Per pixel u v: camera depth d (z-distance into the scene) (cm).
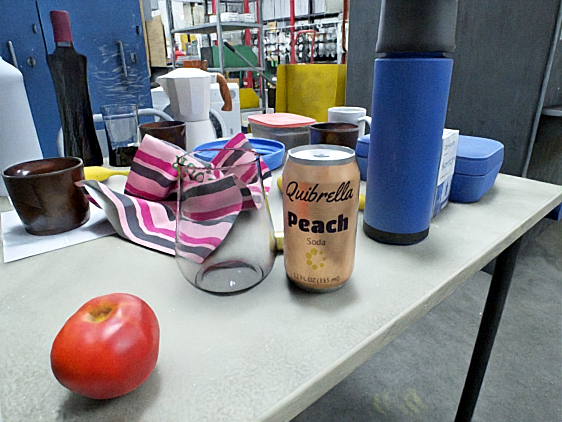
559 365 117.7
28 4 134.5
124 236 43.6
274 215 49.2
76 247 41.4
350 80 201.0
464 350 125.5
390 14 33.3
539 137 151.1
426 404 105.9
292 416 23.5
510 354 123.0
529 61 135.2
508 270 63.5
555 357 121.0
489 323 68.5
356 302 31.4
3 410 21.7
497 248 41.9
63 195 42.9
